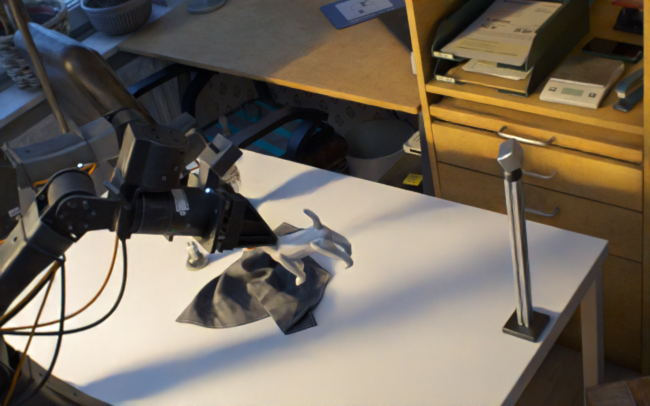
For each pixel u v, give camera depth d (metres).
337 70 2.597
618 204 2.151
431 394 1.481
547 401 2.456
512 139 1.365
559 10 2.212
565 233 1.731
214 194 1.155
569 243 1.706
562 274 1.644
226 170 1.160
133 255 1.938
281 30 2.878
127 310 1.797
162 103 3.299
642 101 2.073
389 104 2.405
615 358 2.498
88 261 1.952
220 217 1.143
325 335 1.637
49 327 1.801
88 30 3.198
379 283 1.720
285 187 2.032
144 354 1.687
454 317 1.611
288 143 2.694
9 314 1.100
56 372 1.693
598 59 2.195
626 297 2.300
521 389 1.521
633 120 2.021
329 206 1.944
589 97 2.097
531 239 1.736
